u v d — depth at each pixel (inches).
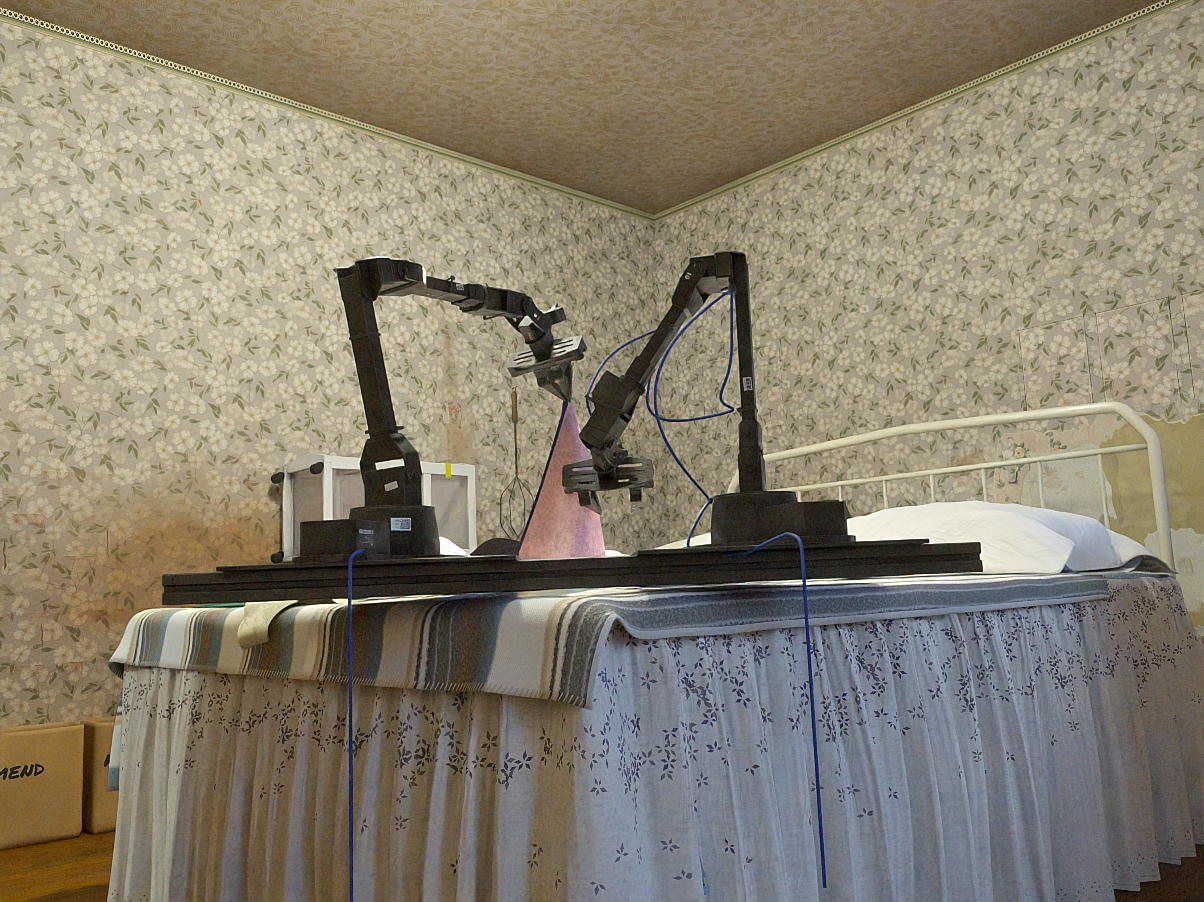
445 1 139.23
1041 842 70.25
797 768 54.71
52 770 113.45
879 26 149.99
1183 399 140.44
